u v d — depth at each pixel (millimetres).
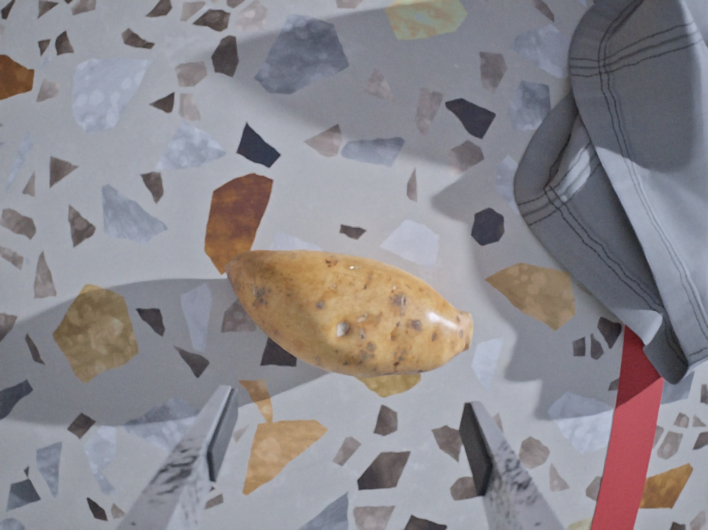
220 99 245
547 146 252
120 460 244
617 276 245
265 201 246
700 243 245
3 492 240
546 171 251
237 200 246
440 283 251
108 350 243
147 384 244
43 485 241
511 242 253
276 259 212
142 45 242
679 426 261
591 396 257
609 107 237
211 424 128
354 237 249
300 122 247
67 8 239
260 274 209
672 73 211
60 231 241
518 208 252
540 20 253
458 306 252
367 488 251
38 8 237
